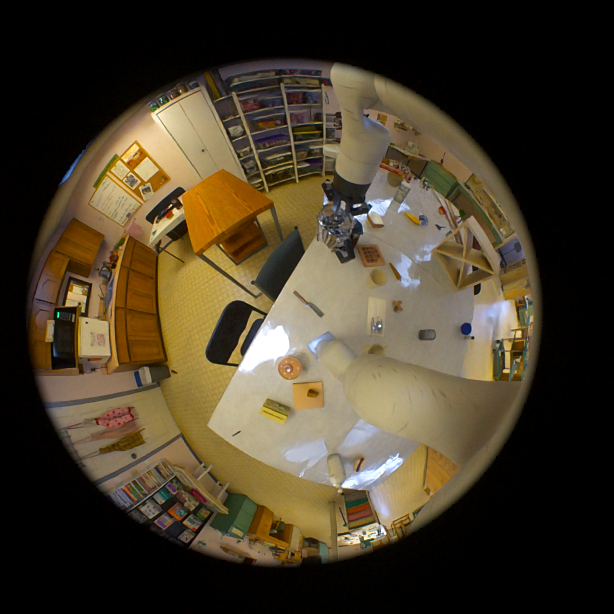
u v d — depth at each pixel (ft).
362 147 0.253
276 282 2.968
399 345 1.926
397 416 0.250
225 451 4.151
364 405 0.372
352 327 2.136
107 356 2.364
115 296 3.159
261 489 3.396
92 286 2.611
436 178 3.104
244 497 3.080
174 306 5.776
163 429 3.748
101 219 1.987
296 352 2.214
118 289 3.405
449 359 1.587
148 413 3.578
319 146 3.745
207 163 3.163
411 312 1.970
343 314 2.195
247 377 2.262
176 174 3.267
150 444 2.533
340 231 1.061
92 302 2.578
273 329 2.335
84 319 1.611
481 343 2.633
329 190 0.794
